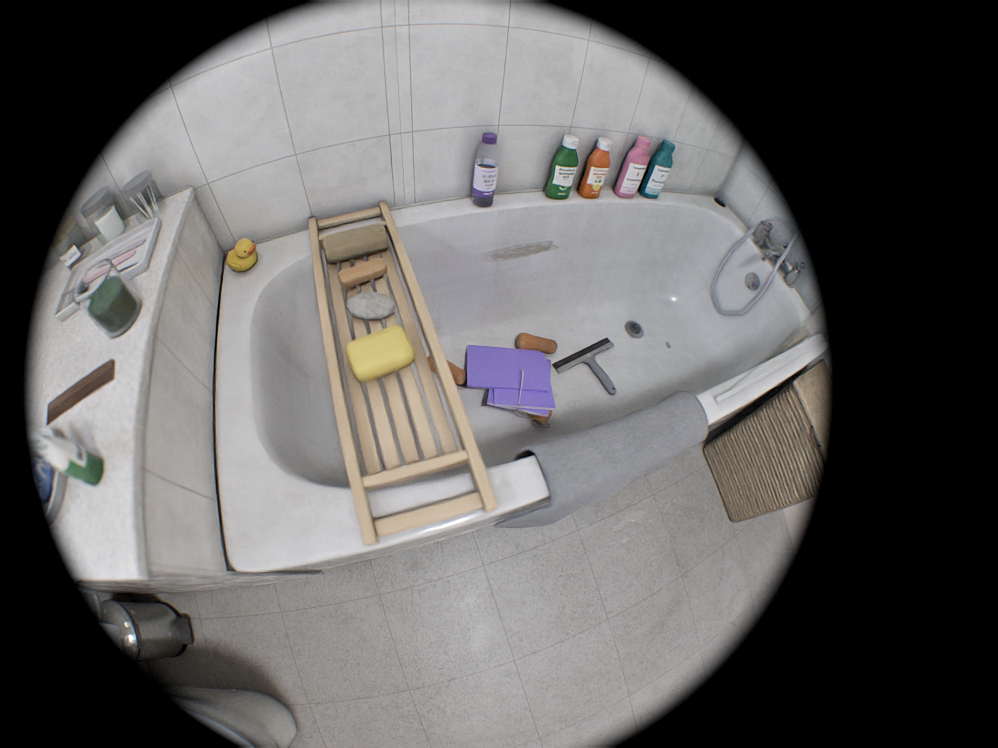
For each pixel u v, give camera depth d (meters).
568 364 1.091
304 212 0.750
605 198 0.866
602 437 0.526
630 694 0.712
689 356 1.112
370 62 0.482
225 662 0.775
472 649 0.831
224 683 0.738
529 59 0.522
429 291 0.998
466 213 0.812
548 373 1.036
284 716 0.666
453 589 0.915
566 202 0.846
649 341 1.146
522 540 0.976
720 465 0.979
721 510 0.969
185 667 0.743
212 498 0.485
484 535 0.986
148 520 0.313
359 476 0.490
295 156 0.620
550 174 0.823
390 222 0.742
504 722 0.712
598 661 0.784
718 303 1.054
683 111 0.640
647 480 1.042
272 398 0.660
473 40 0.473
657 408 0.555
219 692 0.668
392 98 0.565
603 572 0.916
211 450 0.528
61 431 0.325
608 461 0.509
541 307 1.169
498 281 1.039
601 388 1.062
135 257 0.471
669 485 1.029
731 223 0.887
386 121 0.610
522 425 1.010
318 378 0.939
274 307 0.750
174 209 0.540
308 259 0.758
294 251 0.752
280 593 0.899
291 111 0.528
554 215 0.871
